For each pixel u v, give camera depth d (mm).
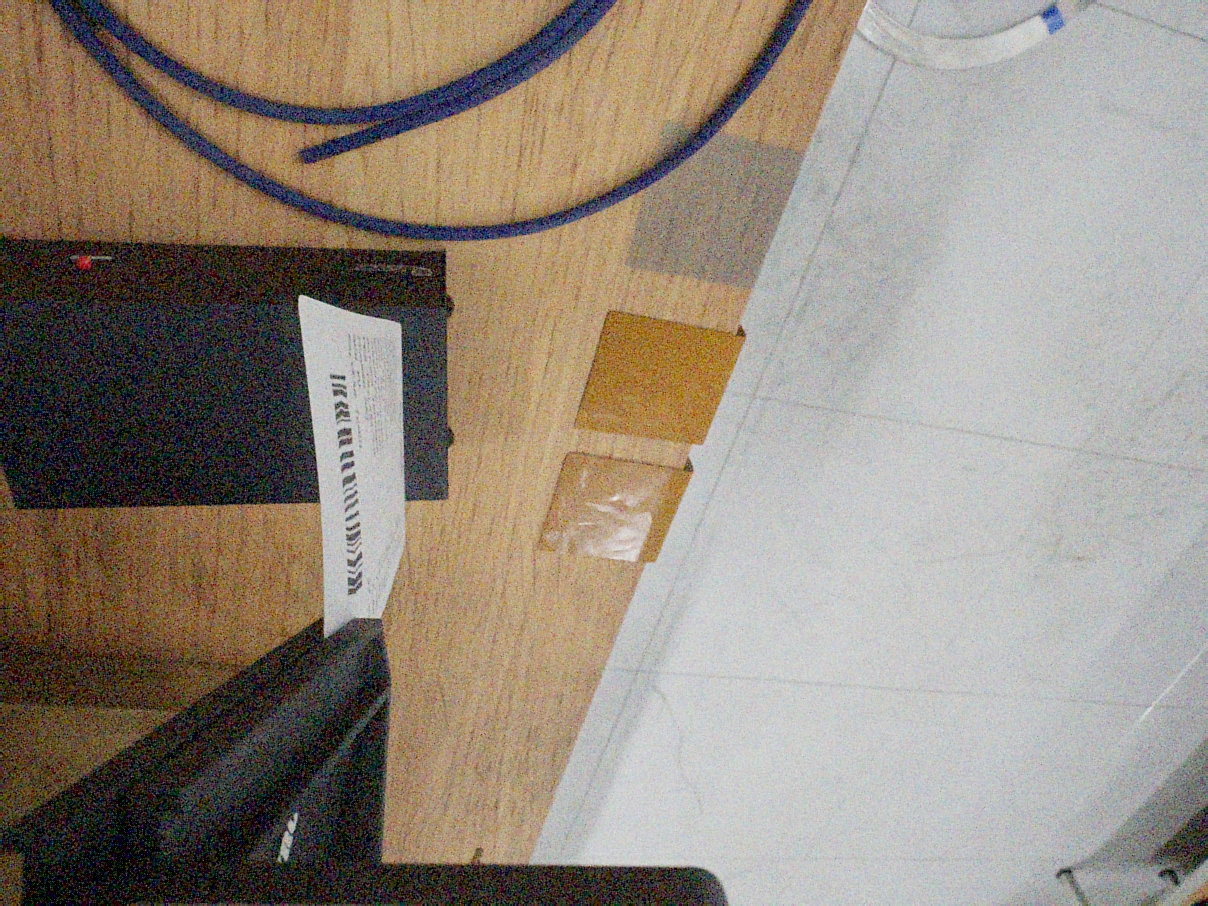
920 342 1316
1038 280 1286
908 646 1724
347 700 134
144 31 235
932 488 1491
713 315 311
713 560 1508
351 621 145
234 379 251
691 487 1407
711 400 331
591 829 1914
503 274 290
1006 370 1372
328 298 248
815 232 1187
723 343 318
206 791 81
